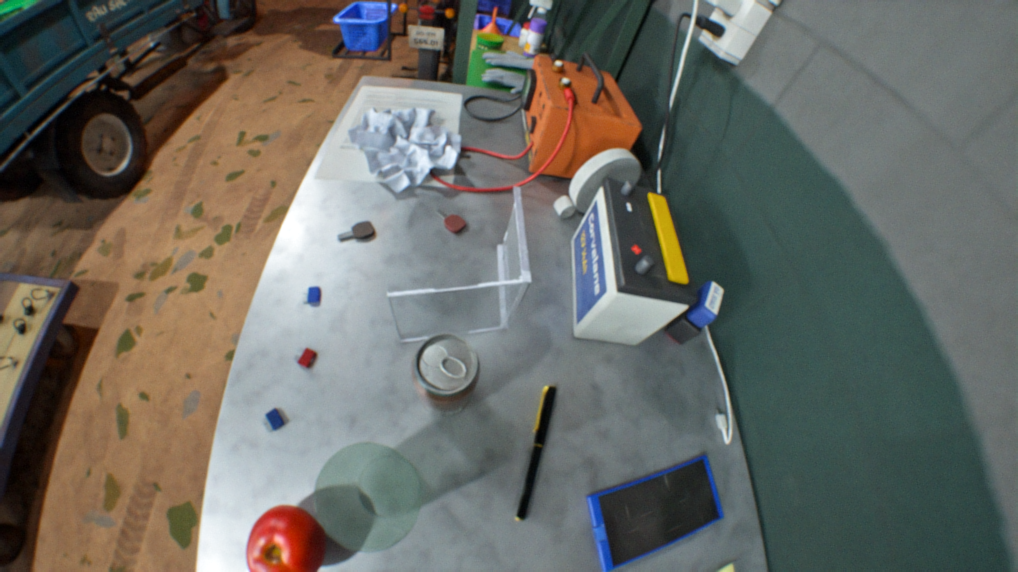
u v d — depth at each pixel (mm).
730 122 399
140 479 628
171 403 790
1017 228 100
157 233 1080
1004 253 110
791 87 295
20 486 394
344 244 365
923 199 171
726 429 347
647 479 290
